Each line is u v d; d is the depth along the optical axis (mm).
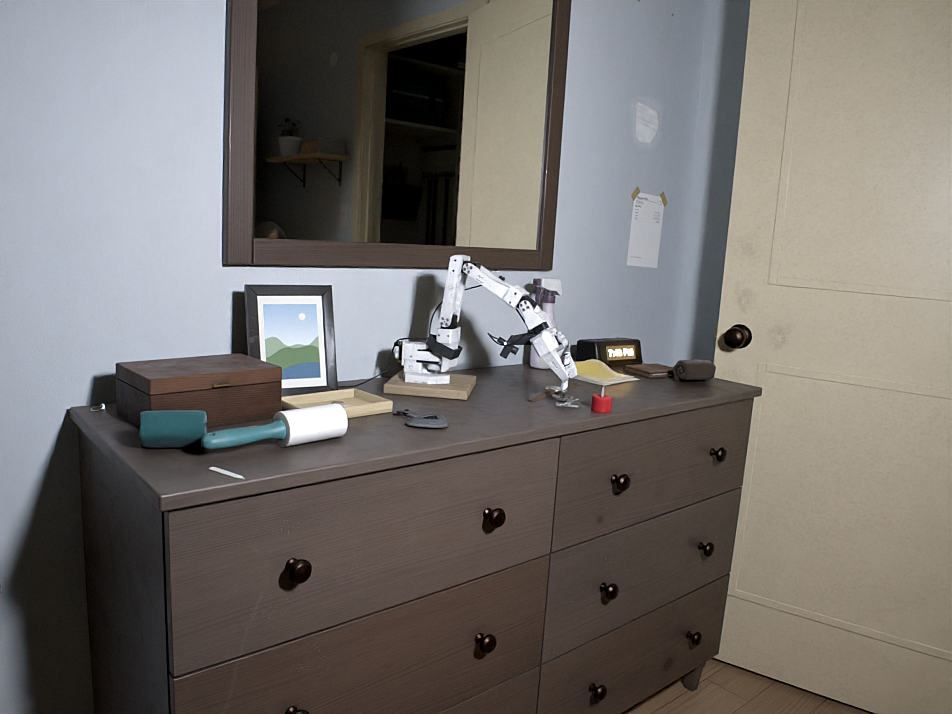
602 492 1409
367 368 1585
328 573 1026
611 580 1480
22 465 1174
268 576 964
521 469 1249
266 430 1023
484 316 1779
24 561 1198
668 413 1490
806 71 1722
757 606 1929
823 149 1721
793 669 1889
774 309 1828
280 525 963
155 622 935
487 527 1219
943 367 1625
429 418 1220
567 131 1857
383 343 1601
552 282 1792
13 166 1096
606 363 1877
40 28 1085
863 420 1735
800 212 1767
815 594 1839
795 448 1833
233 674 953
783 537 1872
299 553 989
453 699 1236
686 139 2189
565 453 1317
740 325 1876
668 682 1710
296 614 1002
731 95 2114
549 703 1417
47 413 1187
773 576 1897
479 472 1185
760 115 1795
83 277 1189
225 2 1260
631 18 1944
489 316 1790
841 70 1678
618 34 1921
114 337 1237
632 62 1975
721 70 2132
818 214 1744
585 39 1845
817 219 1747
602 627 1489
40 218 1133
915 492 1684
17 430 1161
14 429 1158
